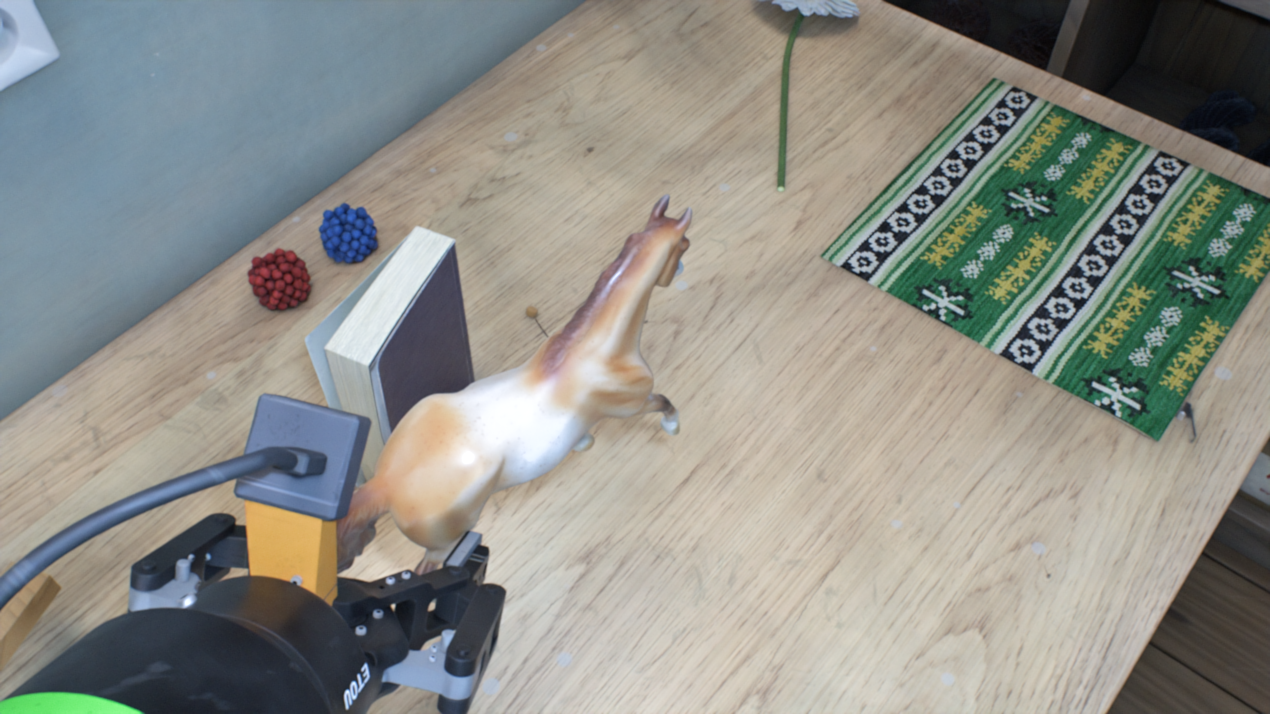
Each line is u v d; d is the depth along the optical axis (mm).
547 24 1152
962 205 989
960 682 733
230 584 388
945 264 947
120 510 312
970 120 1054
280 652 341
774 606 766
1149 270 941
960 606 765
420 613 453
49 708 289
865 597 769
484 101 1087
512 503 818
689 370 888
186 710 304
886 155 1033
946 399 868
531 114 1074
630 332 503
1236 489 817
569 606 769
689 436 851
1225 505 809
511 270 955
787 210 992
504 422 485
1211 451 836
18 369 859
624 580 780
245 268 960
